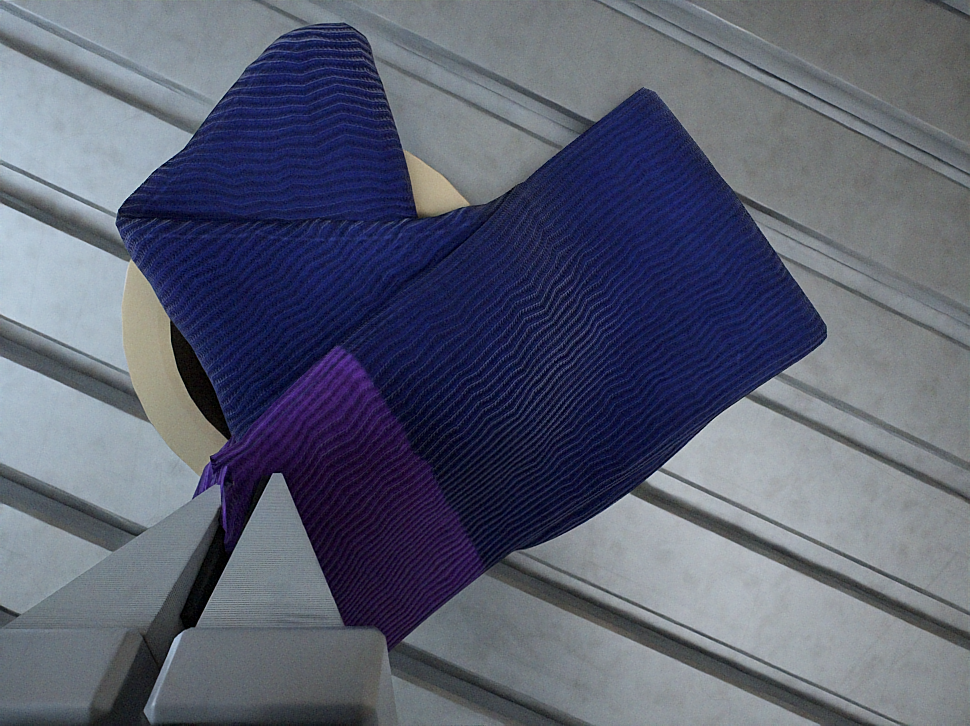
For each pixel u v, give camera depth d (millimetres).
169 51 175
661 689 193
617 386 177
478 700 197
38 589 188
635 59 177
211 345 151
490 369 149
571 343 166
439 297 142
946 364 186
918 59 178
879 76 178
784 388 198
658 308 176
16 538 187
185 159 148
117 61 179
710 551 190
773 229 194
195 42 175
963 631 206
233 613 85
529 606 191
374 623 154
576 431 175
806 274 183
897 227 182
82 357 194
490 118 178
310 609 85
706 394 179
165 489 186
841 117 191
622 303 174
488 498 166
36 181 190
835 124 179
